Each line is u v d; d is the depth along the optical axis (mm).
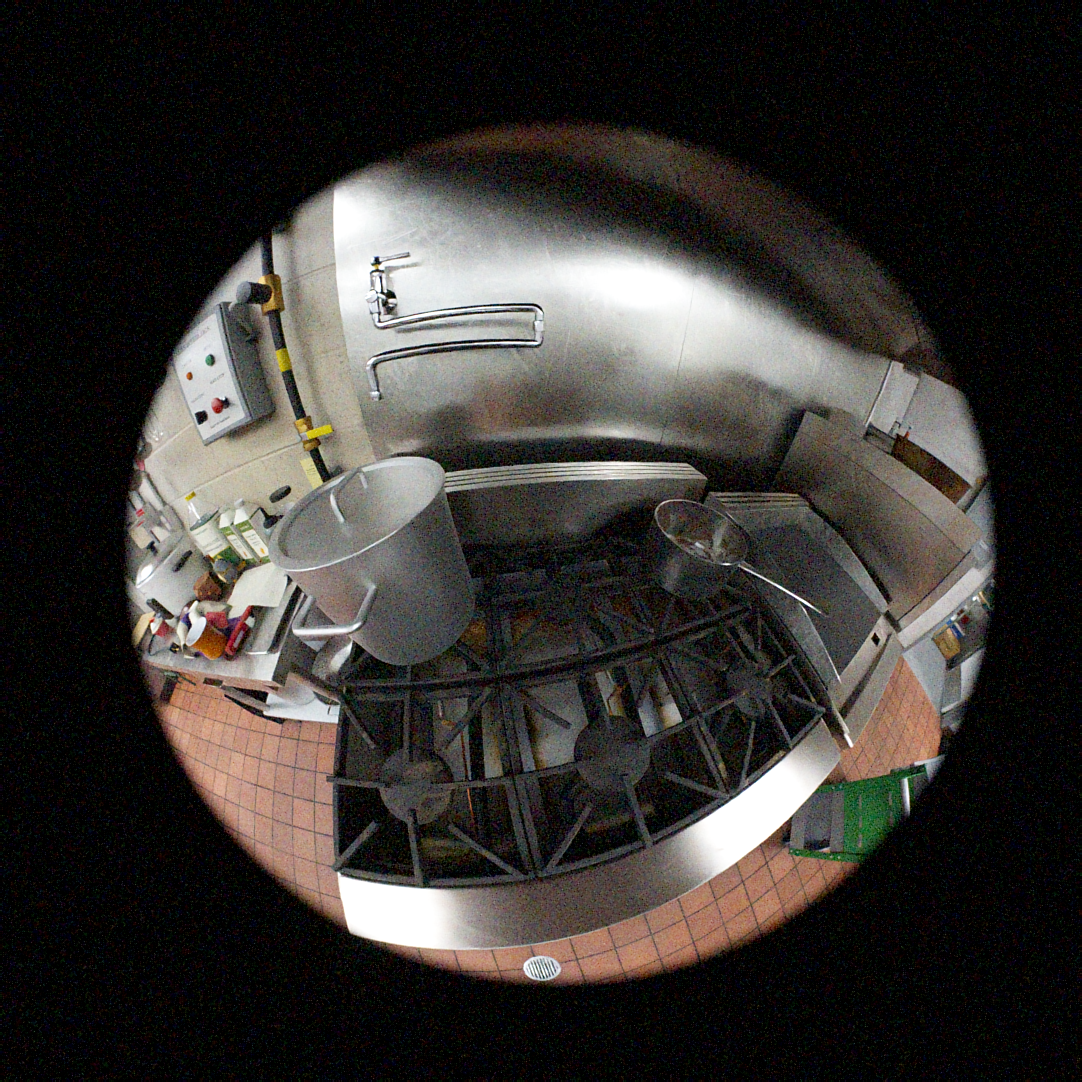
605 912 112
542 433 613
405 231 189
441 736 432
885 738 588
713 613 449
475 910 106
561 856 166
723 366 544
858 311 318
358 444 483
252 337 173
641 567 869
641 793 365
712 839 175
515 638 640
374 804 240
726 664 563
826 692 296
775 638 416
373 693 322
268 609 360
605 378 538
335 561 169
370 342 334
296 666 368
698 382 577
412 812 182
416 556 245
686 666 592
